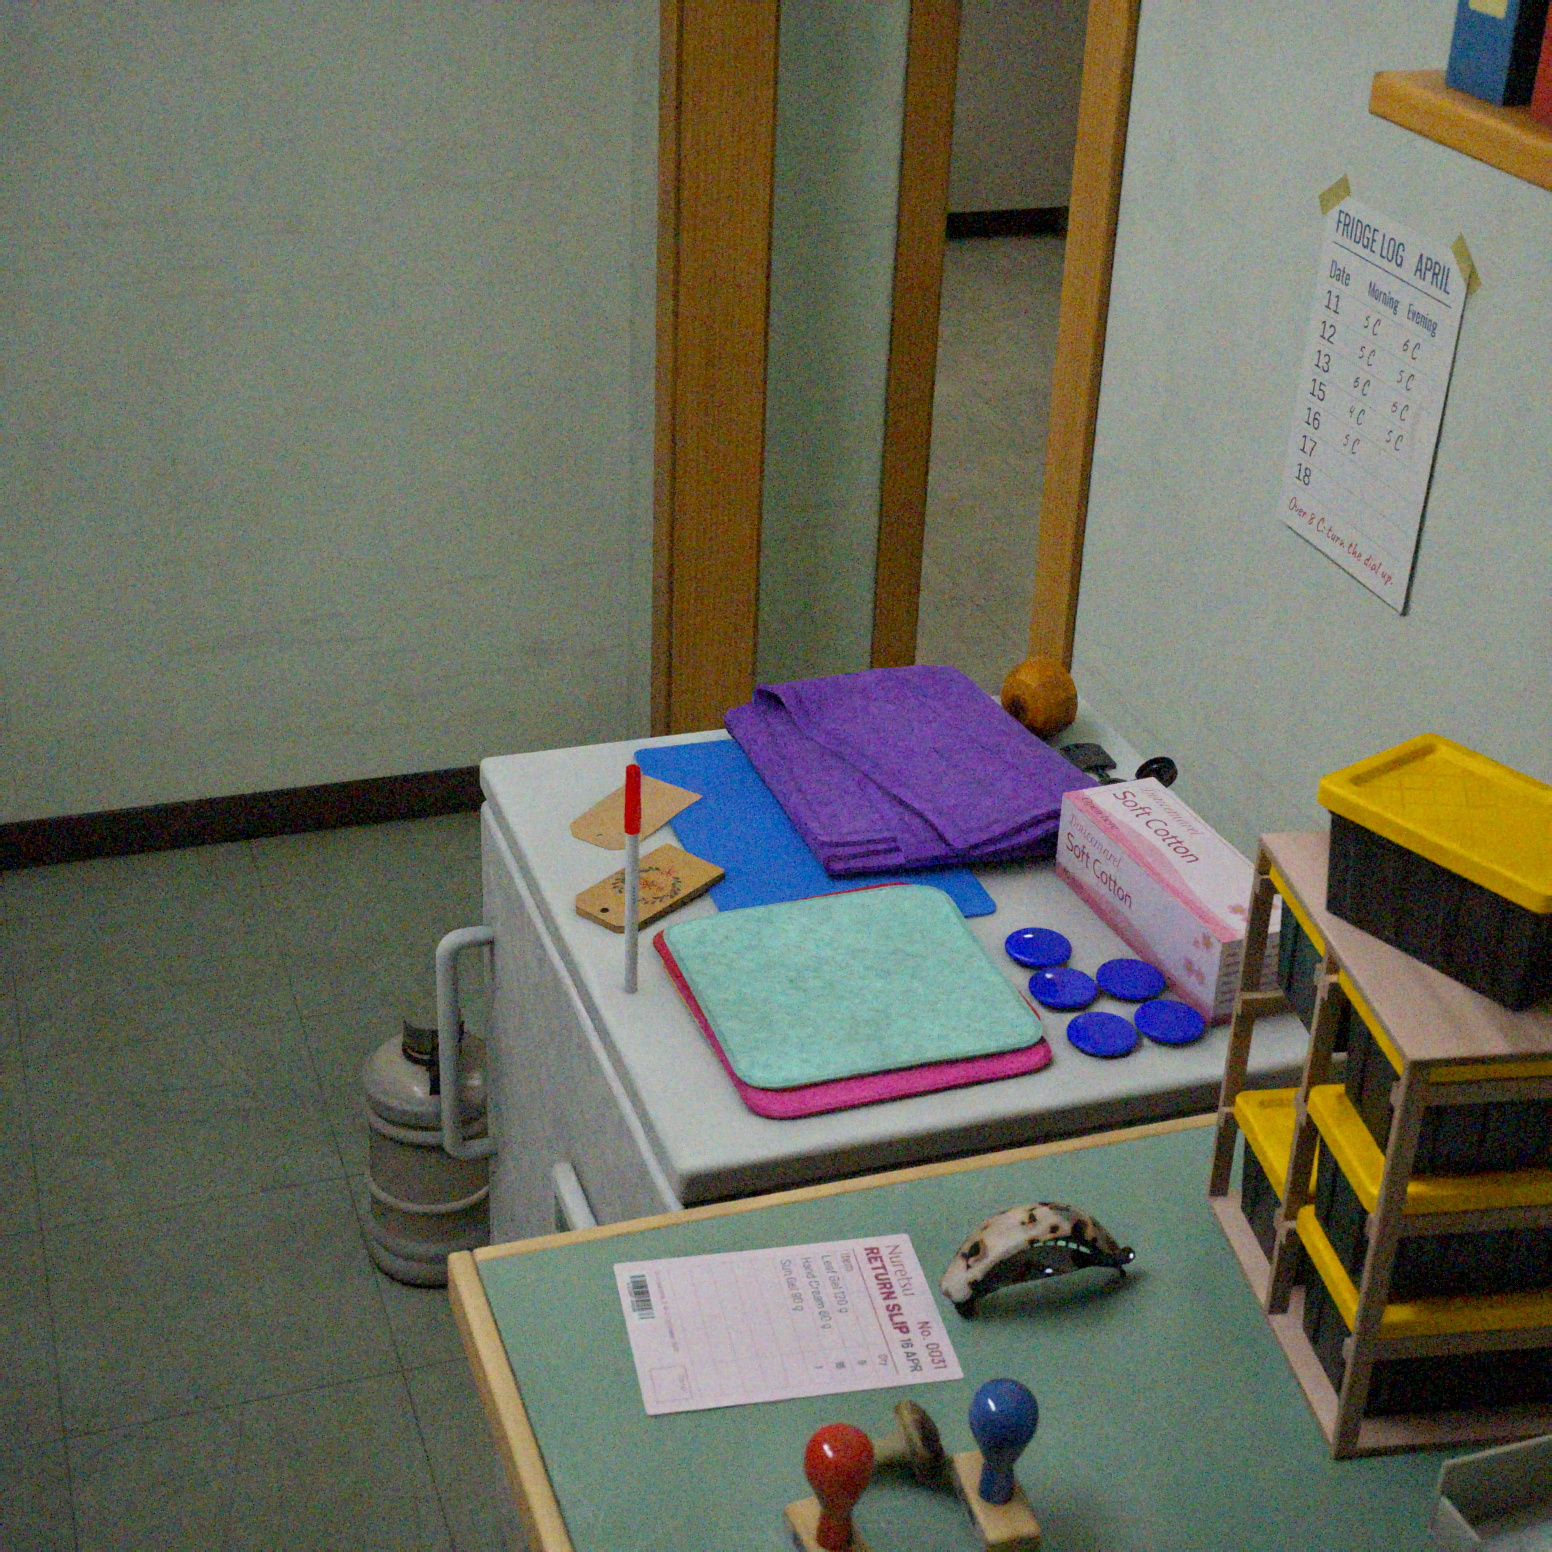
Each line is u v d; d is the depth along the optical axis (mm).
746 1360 1117
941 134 2968
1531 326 1271
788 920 1440
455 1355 2272
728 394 2813
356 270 2819
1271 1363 1130
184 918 2933
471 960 2874
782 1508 1037
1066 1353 1131
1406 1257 1043
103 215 2697
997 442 4514
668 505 2863
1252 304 1539
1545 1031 997
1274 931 1361
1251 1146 1174
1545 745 1303
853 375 3092
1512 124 933
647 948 1427
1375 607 1445
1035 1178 1247
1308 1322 1126
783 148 2921
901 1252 1189
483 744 3162
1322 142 1440
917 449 3160
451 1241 2326
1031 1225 1138
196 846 3086
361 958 2869
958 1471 1039
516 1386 1099
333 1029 2737
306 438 2892
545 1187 1583
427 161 2787
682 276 2727
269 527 2928
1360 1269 1054
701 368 2787
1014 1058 1335
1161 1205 1231
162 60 2643
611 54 2801
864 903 1461
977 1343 1134
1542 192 1249
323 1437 2172
